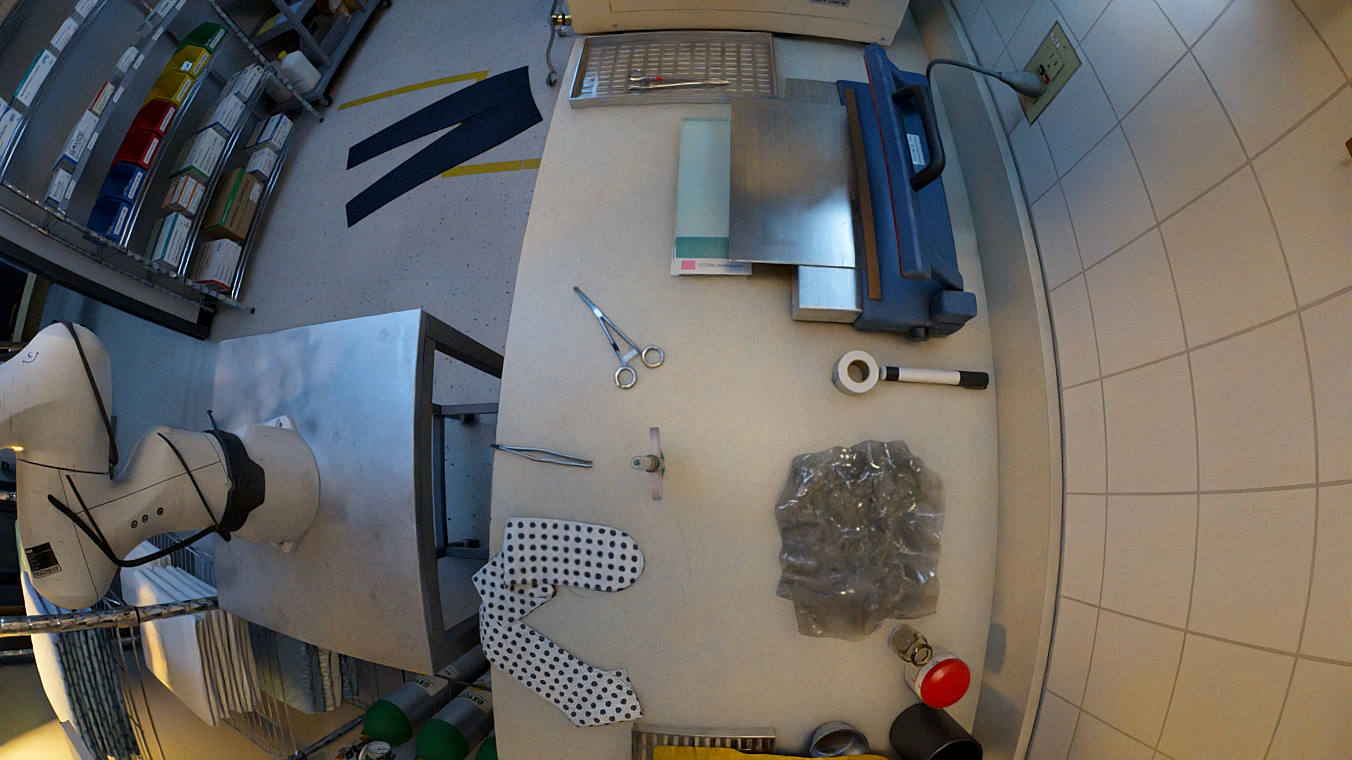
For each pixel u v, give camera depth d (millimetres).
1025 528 410
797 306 486
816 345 520
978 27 483
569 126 601
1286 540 114
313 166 1722
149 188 1026
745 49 632
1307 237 109
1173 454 236
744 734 406
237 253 1430
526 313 536
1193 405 220
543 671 436
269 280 1581
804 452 494
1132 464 282
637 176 576
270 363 491
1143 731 177
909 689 424
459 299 1520
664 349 523
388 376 483
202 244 1351
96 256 765
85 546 122
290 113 1676
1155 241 258
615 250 552
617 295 539
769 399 508
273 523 384
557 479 492
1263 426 151
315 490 444
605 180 576
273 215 1669
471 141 1680
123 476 203
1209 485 194
